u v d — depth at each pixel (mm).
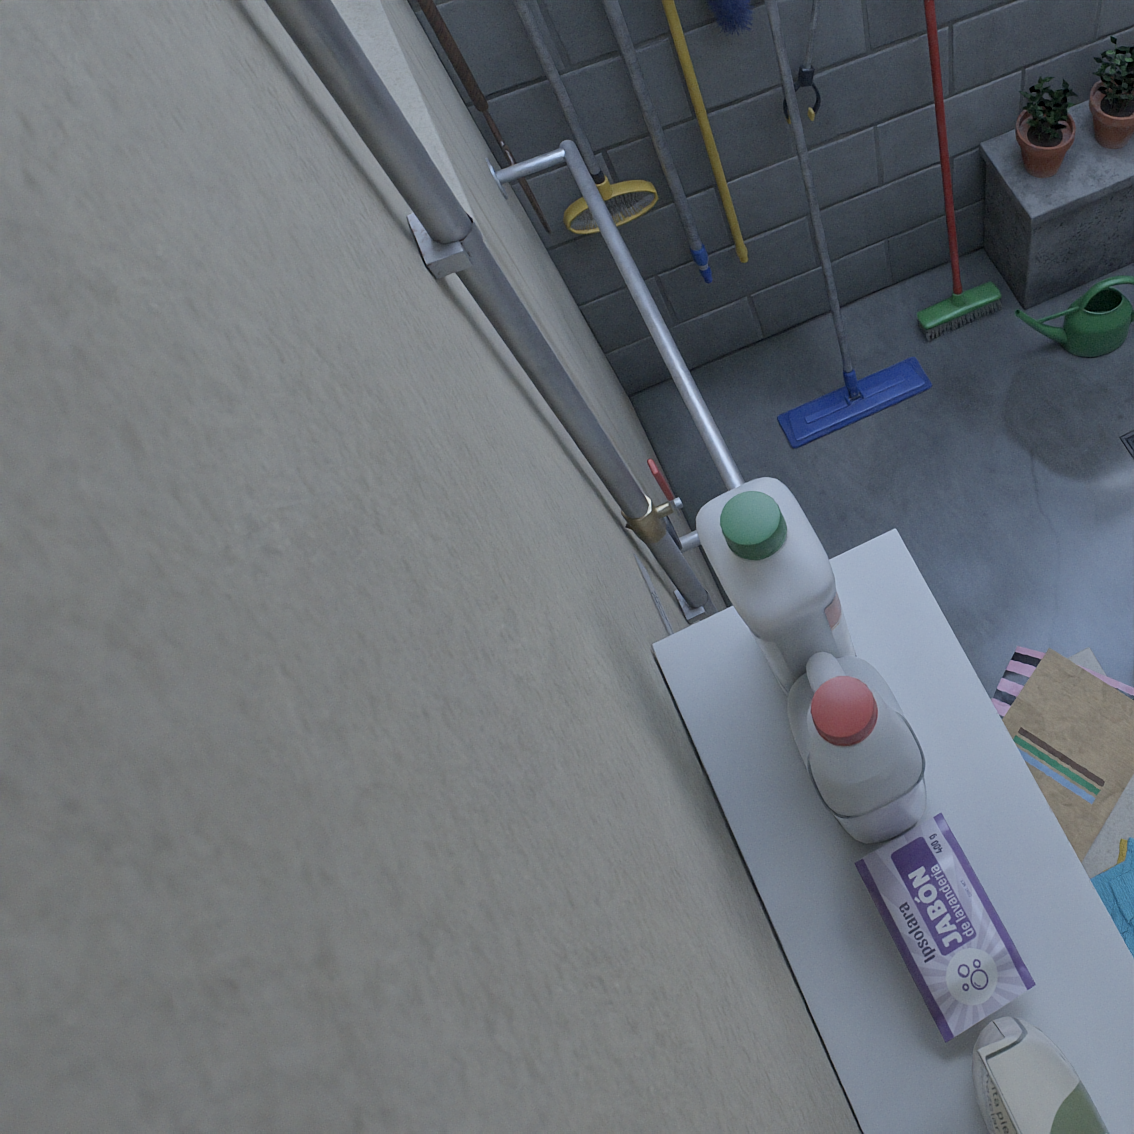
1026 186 2703
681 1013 416
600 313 2596
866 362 2990
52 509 178
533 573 543
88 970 139
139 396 226
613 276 2513
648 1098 331
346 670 263
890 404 2925
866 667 714
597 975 339
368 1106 185
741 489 652
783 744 813
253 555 243
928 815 795
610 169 2251
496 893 289
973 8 2369
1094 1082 725
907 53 2384
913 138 2625
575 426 888
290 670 234
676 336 2811
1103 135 2717
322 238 447
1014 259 2962
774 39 2084
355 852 223
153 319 251
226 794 188
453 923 253
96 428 203
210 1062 152
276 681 225
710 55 2132
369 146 594
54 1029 129
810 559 631
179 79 358
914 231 2940
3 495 167
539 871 332
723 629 849
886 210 2805
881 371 2966
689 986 450
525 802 352
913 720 824
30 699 152
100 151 267
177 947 157
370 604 300
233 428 266
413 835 255
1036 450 2891
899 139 2603
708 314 2802
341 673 259
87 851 149
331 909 204
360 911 214
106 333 225
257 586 238
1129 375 2998
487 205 1366
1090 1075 727
